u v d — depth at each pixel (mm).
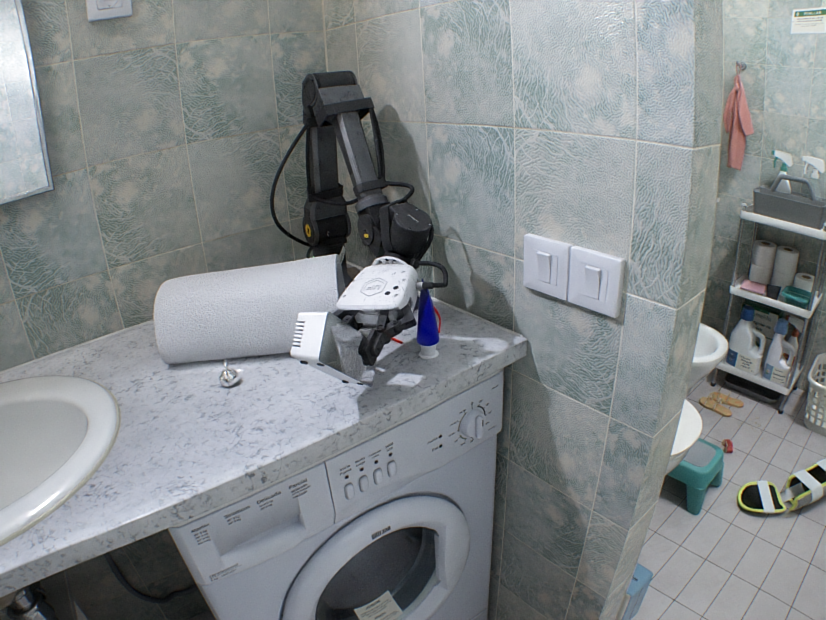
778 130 1845
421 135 925
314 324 590
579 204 708
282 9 988
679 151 564
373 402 720
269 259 1152
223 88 970
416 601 988
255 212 1099
